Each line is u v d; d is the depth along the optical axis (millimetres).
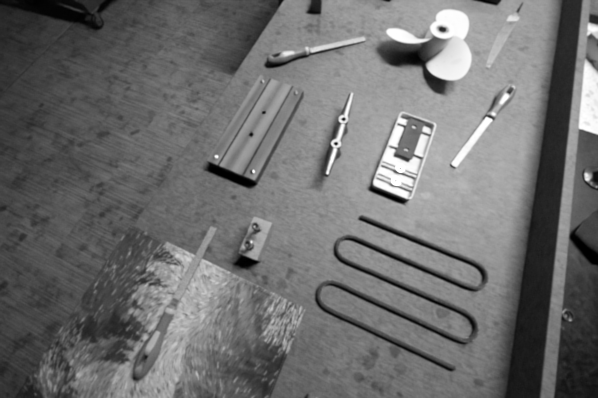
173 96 1712
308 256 469
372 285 451
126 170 1531
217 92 1717
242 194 512
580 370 487
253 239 448
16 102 1716
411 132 540
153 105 1689
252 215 497
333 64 623
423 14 675
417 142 531
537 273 424
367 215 494
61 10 2014
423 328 427
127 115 1666
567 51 579
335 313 430
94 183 1506
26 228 1420
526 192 504
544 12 671
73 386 406
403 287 445
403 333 425
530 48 630
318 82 605
